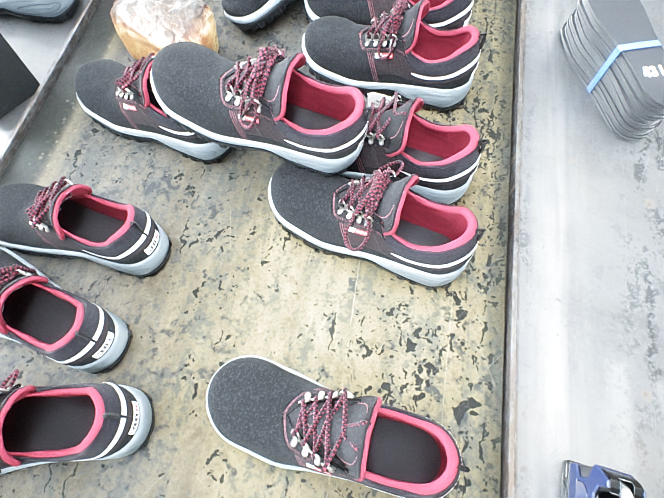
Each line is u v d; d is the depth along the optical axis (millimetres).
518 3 871
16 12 830
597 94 759
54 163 722
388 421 536
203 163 721
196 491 534
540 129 745
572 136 739
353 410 450
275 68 498
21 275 528
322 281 639
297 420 479
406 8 671
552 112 760
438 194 642
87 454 465
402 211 630
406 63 693
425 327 612
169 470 543
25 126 748
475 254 655
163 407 572
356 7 773
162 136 694
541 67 800
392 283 638
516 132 731
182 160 724
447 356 596
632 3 736
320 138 526
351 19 789
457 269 576
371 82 745
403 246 557
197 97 549
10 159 730
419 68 692
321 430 448
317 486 535
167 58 557
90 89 697
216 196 697
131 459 548
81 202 651
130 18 728
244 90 504
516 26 854
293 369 590
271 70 502
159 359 596
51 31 840
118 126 714
